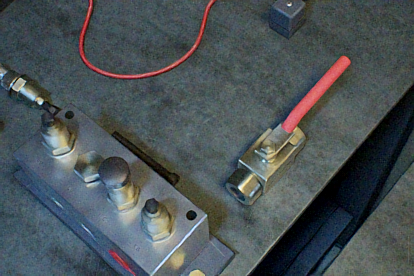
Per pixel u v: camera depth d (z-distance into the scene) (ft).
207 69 2.306
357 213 4.365
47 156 1.859
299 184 2.079
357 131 2.164
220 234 2.008
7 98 2.277
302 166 2.109
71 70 2.325
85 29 2.394
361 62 2.295
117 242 1.727
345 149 2.133
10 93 2.237
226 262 1.927
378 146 3.563
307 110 1.995
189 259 1.889
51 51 2.368
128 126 2.206
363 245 1.975
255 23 2.396
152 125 2.204
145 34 2.390
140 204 1.777
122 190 1.692
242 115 2.210
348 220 4.425
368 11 2.402
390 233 1.990
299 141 2.053
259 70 2.296
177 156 2.144
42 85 2.298
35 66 2.339
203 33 2.383
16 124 2.225
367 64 2.290
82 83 2.297
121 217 1.761
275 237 1.997
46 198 2.046
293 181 2.085
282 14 2.263
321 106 2.215
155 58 2.337
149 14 2.434
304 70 2.288
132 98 2.259
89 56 2.352
